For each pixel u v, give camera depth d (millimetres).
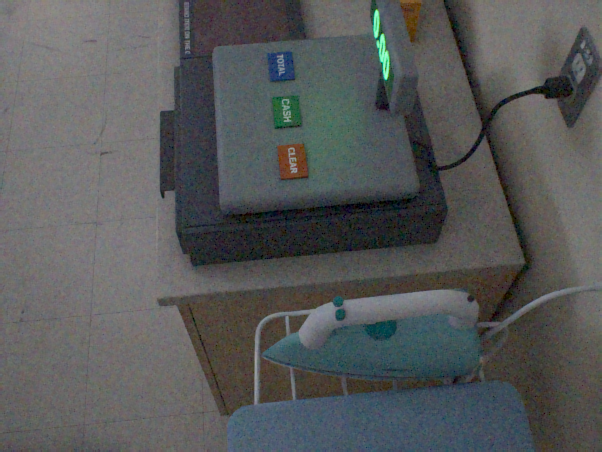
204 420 1713
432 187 991
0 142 2189
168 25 1319
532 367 1105
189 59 1133
